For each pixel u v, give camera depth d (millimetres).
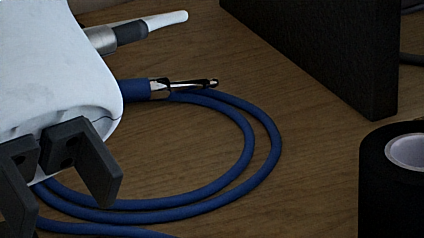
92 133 368
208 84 649
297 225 537
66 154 373
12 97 350
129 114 641
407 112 628
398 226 485
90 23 755
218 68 687
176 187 571
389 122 619
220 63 693
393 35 599
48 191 565
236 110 629
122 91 628
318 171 578
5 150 355
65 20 383
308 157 591
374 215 492
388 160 490
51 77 358
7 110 349
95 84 368
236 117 623
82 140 370
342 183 567
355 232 530
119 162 596
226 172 572
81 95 362
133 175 584
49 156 368
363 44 604
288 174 577
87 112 374
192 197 554
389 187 478
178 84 643
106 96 372
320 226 535
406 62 678
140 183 577
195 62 696
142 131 624
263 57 697
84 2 796
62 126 366
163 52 710
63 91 358
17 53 359
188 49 713
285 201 556
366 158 492
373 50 598
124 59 704
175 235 535
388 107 619
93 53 381
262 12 708
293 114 632
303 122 624
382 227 491
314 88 658
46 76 358
